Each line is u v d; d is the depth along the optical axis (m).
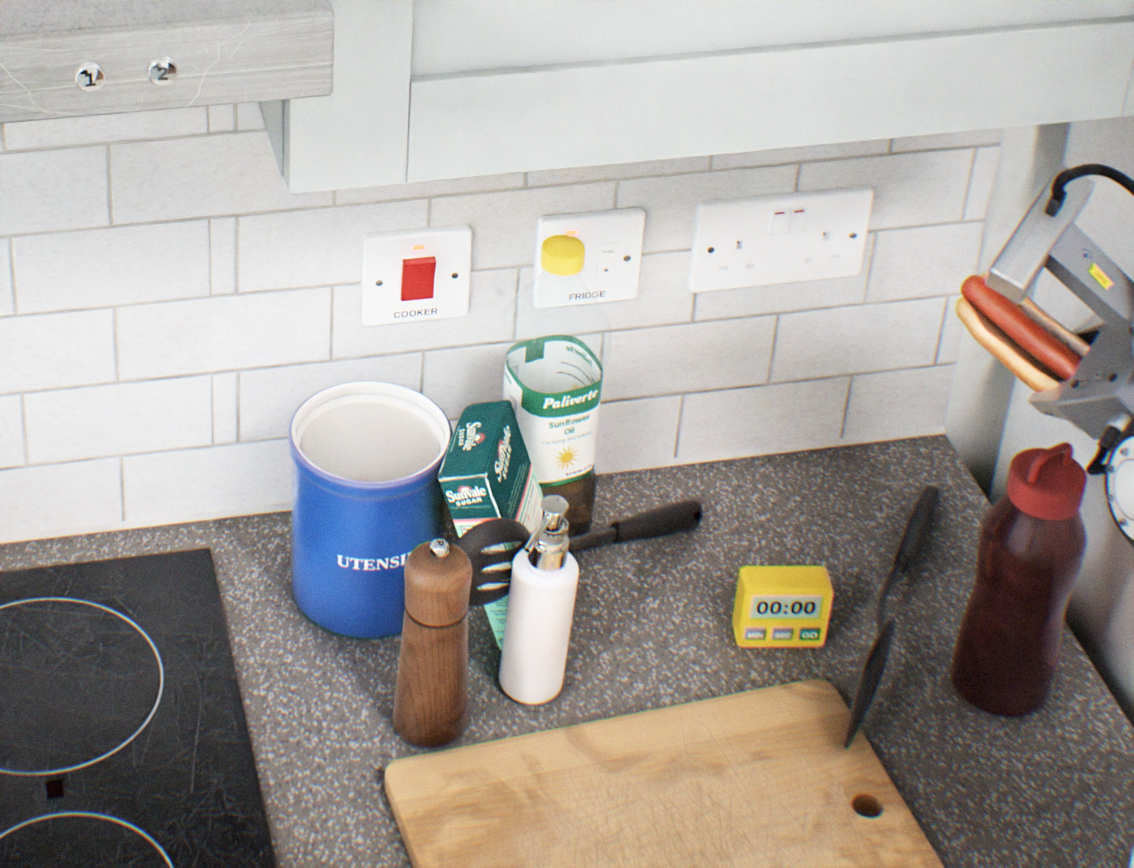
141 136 1.699
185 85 1.125
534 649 1.693
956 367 1.990
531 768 1.653
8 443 1.823
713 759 1.663
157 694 1.724
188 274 1.772
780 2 1.354
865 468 1.970
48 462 1.841
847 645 1.789
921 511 1.877
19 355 1.781
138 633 1.778
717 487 1.945
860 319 1.928
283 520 1.900
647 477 1.955
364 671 1.756
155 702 1.717
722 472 1.962
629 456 1.958
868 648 1.786
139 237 1.745
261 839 1.608
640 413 1.935
